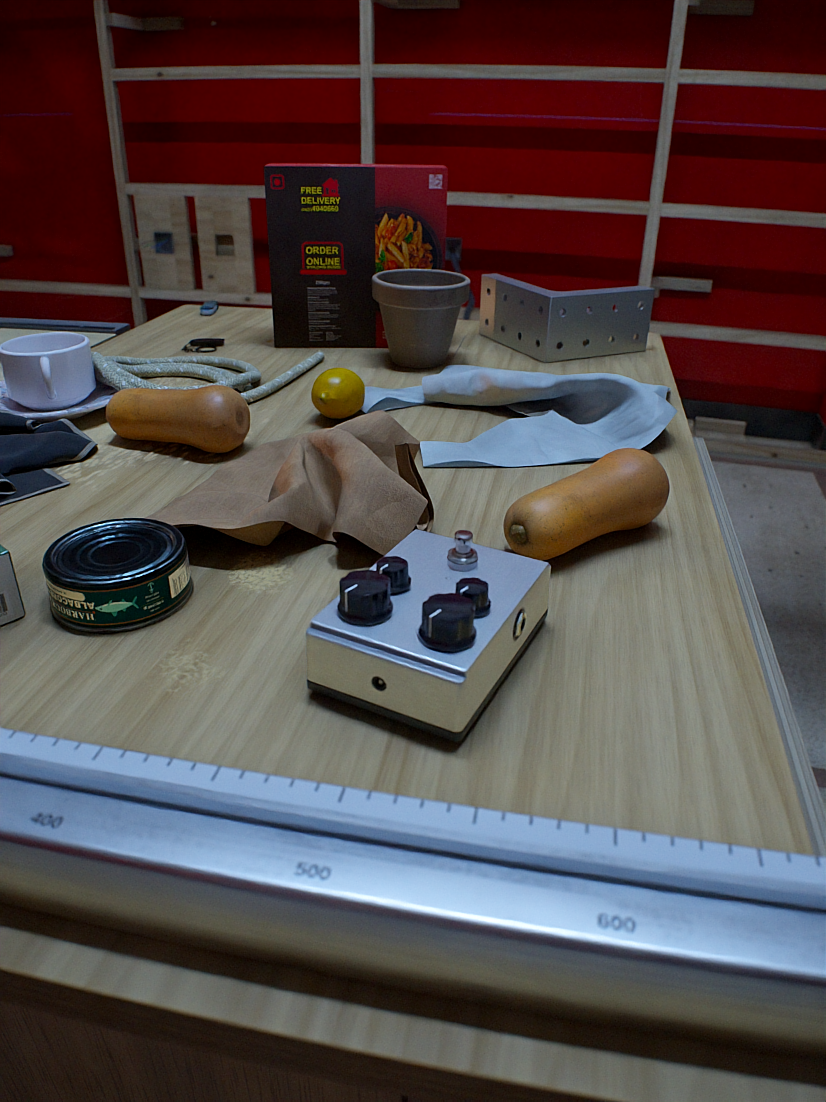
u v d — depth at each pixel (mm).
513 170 2622
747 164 2443
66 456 666
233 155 2821
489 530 578
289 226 938
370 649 382
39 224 3131
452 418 787
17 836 276
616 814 344
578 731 391
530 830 282
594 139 2518
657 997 249
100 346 1009
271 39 2608
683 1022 253
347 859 270
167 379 887
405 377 905
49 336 788
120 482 641
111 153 2924
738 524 2210
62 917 294
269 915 266
